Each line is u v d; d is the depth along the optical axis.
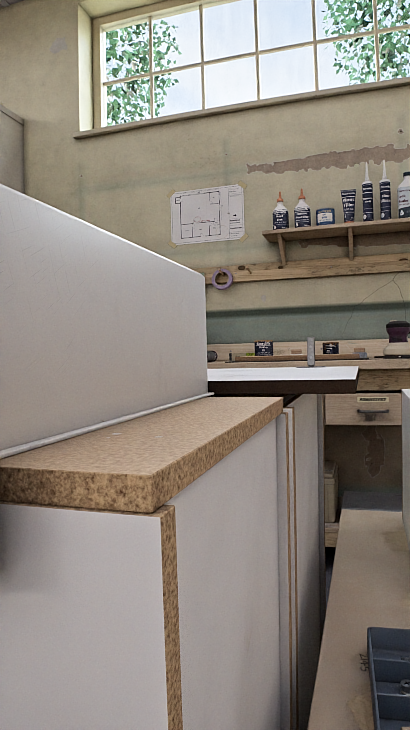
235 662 0.399
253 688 0.461
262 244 2.694
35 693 0.254
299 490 0.799
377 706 0.492
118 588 0.237
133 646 0.236
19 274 0.308
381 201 2.400
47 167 3.069
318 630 1.093
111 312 0.422
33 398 0.320
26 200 0.315
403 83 2.432
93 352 0.393
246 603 0.439
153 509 0.234
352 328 2.572
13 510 0.253
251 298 2.722
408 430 0.972
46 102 3.059
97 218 2.978
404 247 2.485
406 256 2.465
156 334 0.513
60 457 0.279
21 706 0.257
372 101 2.504
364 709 0.535
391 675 0.573
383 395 1.979
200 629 0.317
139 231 2.901
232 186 2.730
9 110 2.974
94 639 0.242
